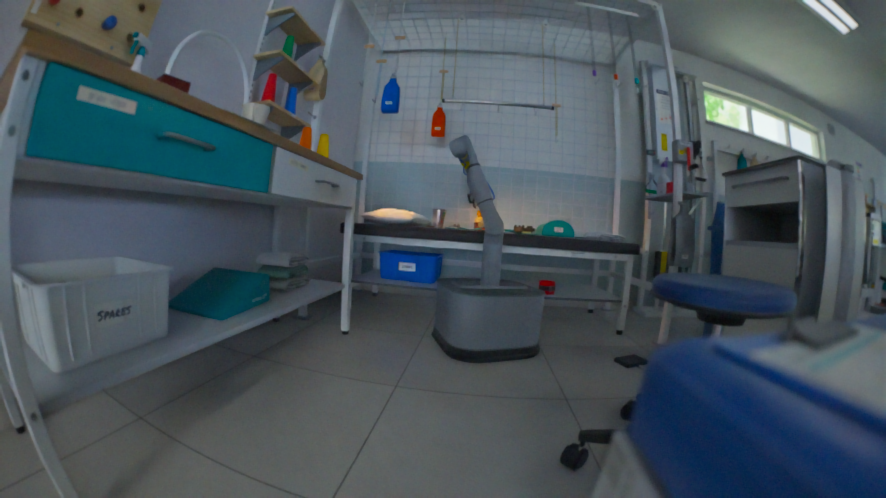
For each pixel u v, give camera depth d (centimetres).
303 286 140.4
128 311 48.2
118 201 70.0
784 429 6.7
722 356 14.3
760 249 81.1
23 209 34.8
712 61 234.2
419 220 216.7
